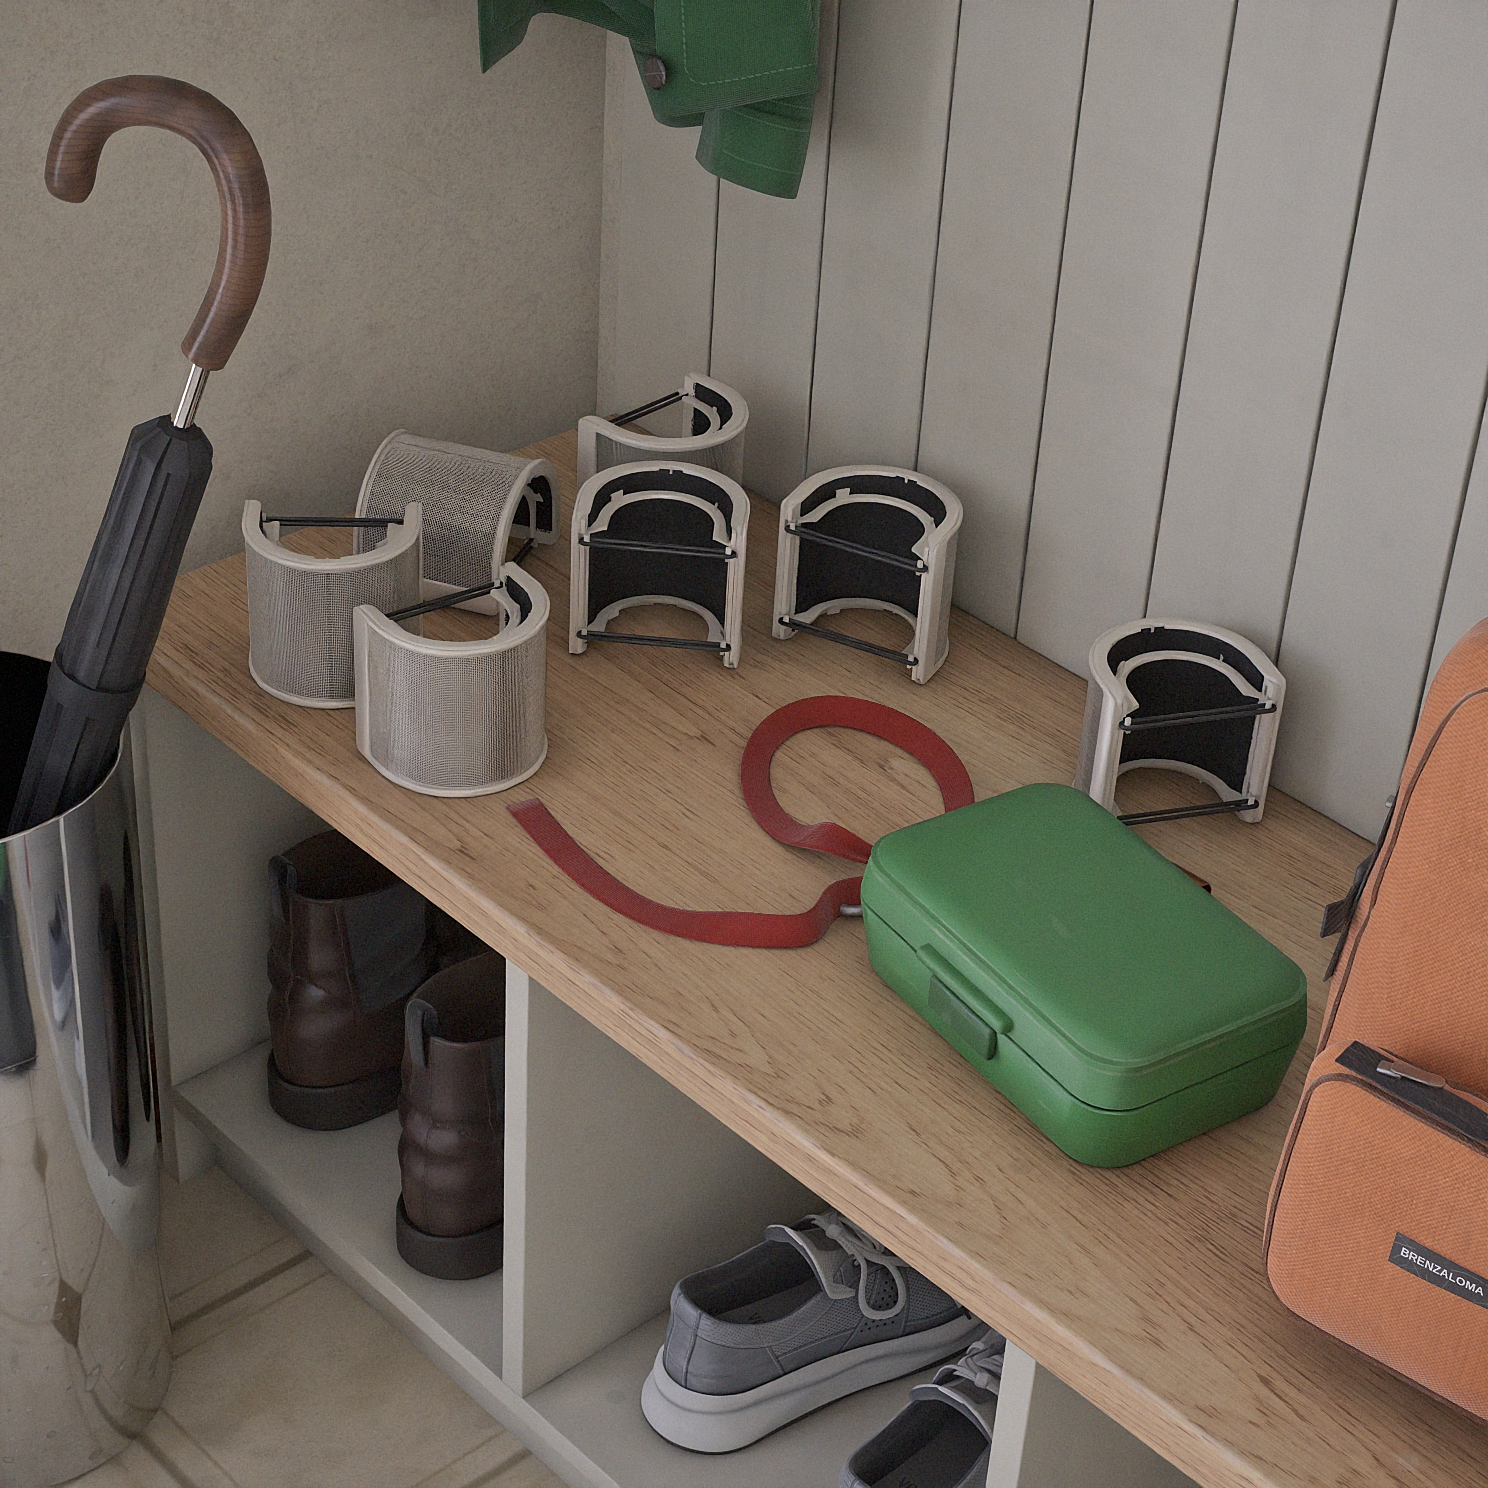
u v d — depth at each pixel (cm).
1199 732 163.9
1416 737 120.2
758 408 186.8
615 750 164.6
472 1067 172.5
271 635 165.1
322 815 162.3
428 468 174.9
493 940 153.3
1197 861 158.8
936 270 170.4
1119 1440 145.0
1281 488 156.8
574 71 186.4
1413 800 119.6
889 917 145.0
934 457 176.2
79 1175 166.1
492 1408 183.7
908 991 146.1
